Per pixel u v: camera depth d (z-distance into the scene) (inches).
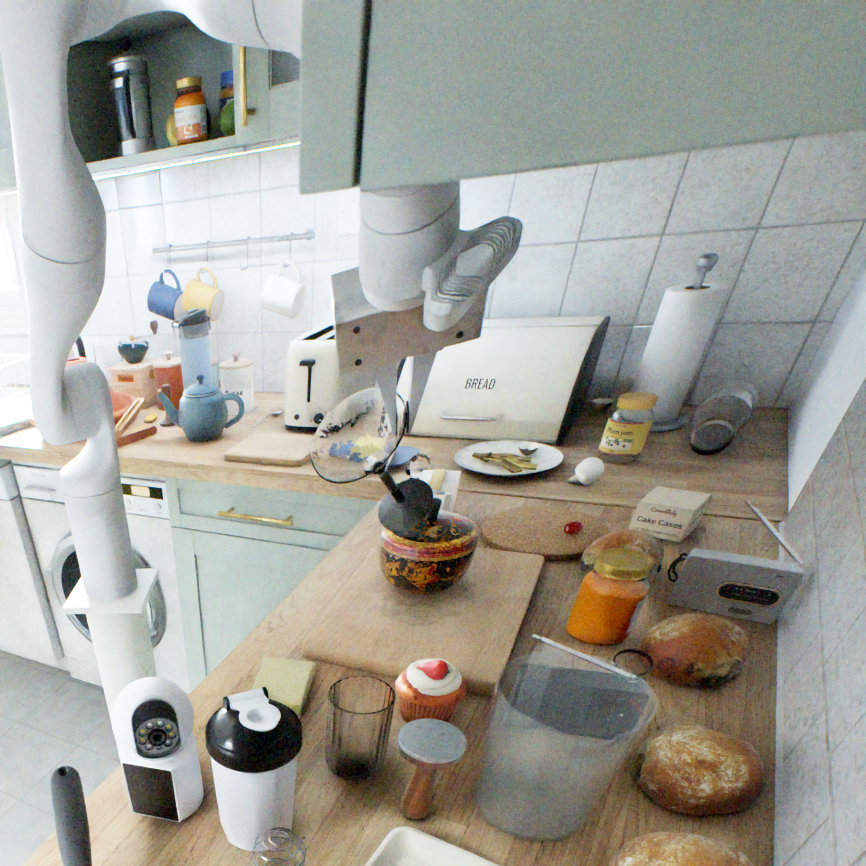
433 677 27.25
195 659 78.17
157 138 64.58
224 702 21.93
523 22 5.60
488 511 44.47
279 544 61.33
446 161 6.42
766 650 29.97
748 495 41.73
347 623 34.33
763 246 47.56
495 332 54.05
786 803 22.93
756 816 23.17
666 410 51.28
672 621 29.10
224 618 71.69
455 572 33.59
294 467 55.38
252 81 48.94
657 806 24.01
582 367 49.48
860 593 23.48
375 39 6.17
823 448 37.23
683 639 28.16
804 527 33.71
